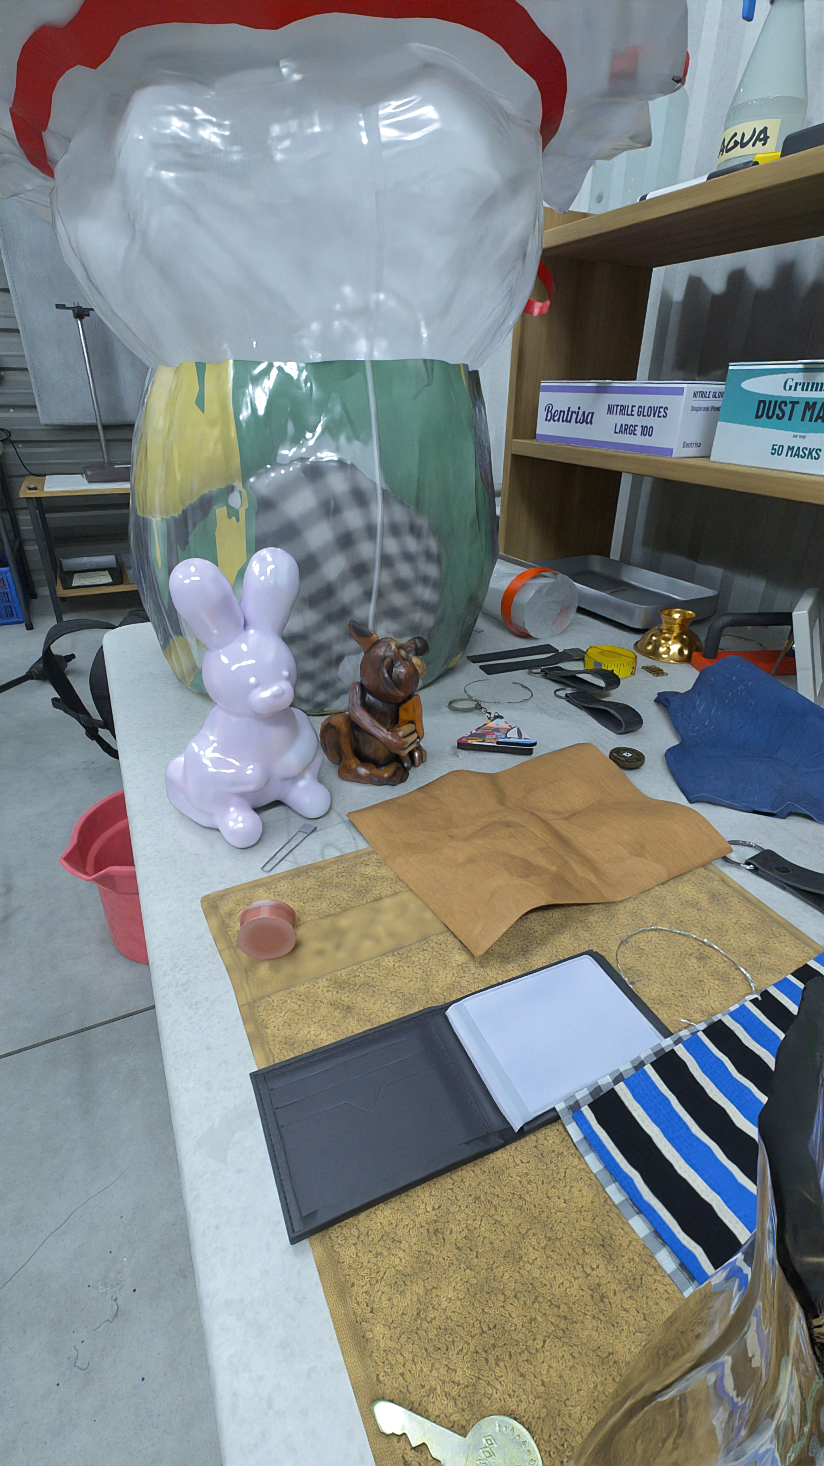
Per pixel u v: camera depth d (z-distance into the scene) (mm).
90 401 3135
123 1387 742
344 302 415
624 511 1042
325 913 362
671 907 371
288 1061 281
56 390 3062
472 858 378
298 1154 244
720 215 598
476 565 555
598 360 887
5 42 376
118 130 376
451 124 375
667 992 318
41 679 2432
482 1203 235
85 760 1963
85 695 2368
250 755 403
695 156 832
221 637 372
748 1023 300
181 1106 271
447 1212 232
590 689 622
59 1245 863
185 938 351
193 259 394
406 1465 178
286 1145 247
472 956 337
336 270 400
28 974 1255
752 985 319
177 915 366
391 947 341
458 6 362
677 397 654
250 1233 229
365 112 372
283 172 370
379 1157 243
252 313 419
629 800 464
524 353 839
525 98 446
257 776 405
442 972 327
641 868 393
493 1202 235
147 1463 691
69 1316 798
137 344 493
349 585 508
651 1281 215
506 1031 290
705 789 474
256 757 405
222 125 369
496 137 401
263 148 369
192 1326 791
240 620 376
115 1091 1051
